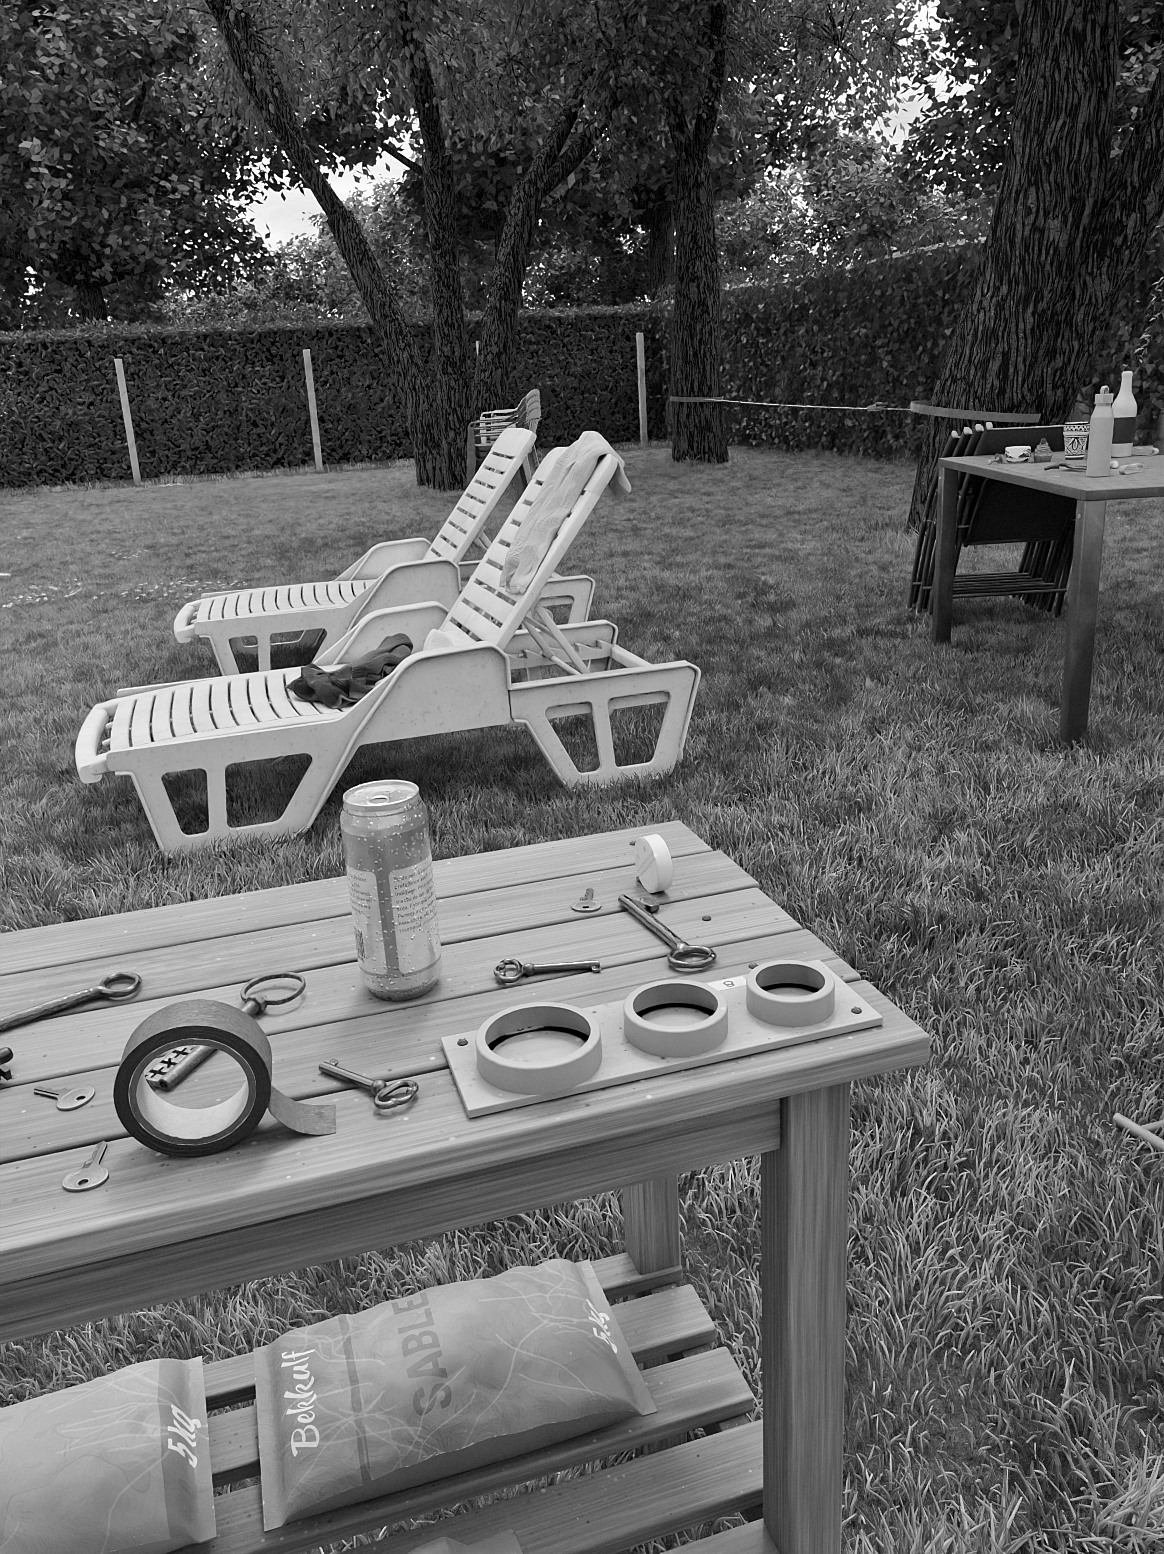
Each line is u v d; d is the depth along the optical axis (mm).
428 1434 946
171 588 7249
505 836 3035
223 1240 674
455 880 1014
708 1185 1688
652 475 13024
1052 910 2455
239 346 17491
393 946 800
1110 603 5384
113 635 5995
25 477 17177
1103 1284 1512
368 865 782
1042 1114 1825
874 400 13153
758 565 6785
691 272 13275
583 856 1048
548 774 3470
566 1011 758
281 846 3122
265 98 11703
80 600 6981
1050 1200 1666
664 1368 1069
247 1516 951
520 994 820
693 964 833
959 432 7166
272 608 4788
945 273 11615
